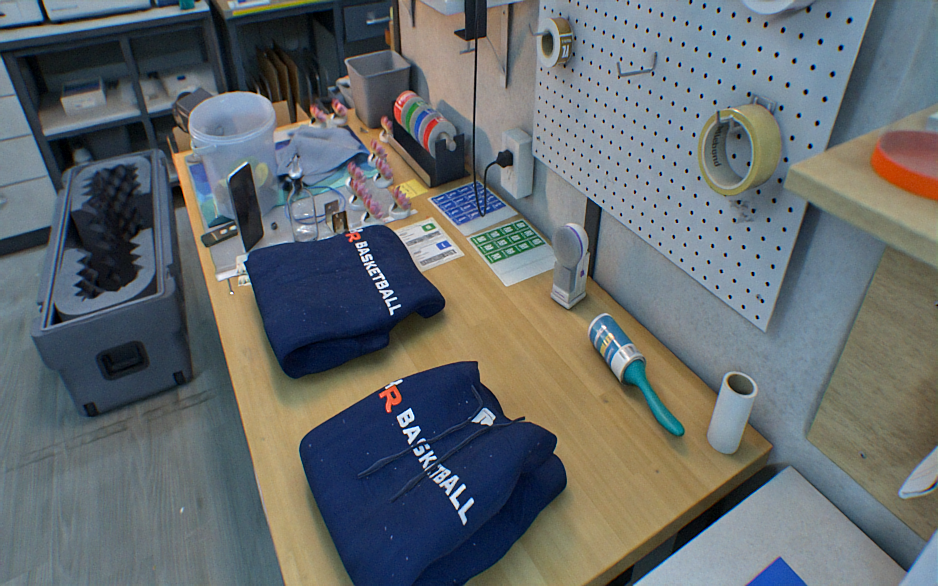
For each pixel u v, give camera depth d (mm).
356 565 700
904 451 712
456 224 1395
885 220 424
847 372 753
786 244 778
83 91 3112
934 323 647
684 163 903
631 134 992
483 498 714
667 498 840
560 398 985
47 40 2695
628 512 824
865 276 725
